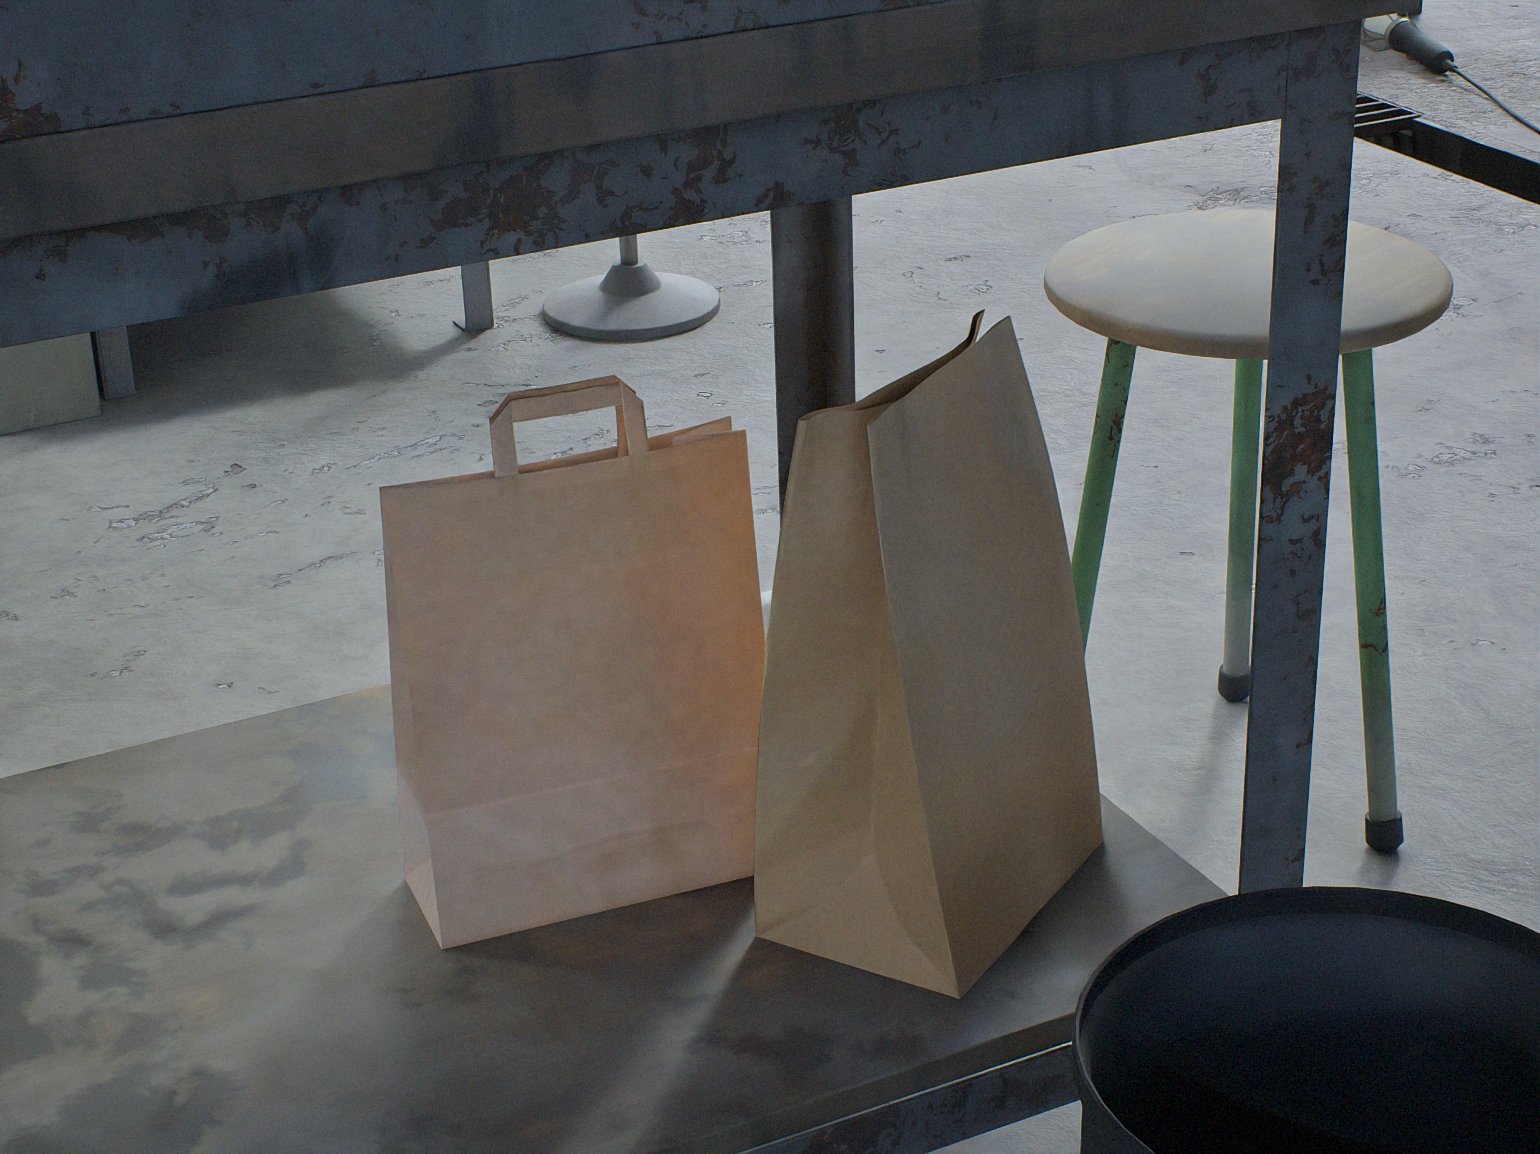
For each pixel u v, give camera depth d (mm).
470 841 1555
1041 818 1581
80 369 2908
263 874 1655
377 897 1626
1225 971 1366
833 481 1437
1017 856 1558
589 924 1591
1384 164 3650
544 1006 1513
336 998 1527
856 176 1212
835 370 1943
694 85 1134
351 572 2540
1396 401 2858
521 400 1482
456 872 1557
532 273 3353
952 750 1488
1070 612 1594
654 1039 1480
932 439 1457
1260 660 1445
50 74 1009
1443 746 2160
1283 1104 1414
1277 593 1432
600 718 1561
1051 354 3025
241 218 1086
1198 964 1356
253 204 1086
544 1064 1462
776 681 1492
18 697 2322
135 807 1738
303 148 1066
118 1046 1490
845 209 1870
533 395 1495
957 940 1502
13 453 2849
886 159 1216
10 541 2634
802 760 1517
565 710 1551
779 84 1153
